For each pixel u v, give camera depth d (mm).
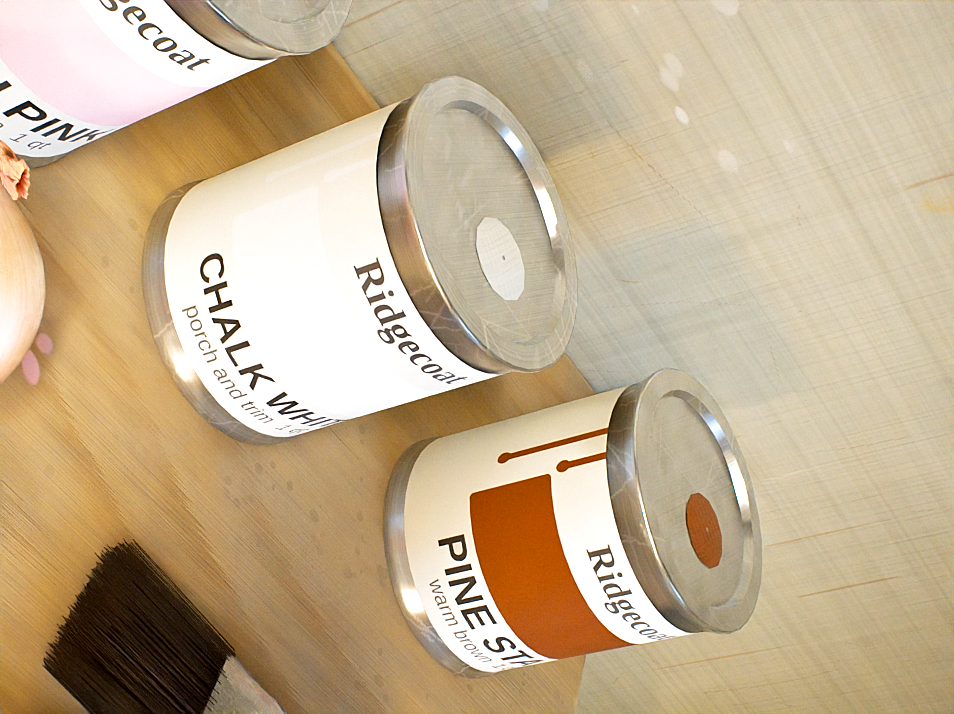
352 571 688
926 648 1018
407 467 730
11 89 541
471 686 738
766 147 779
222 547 626
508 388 834
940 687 1042
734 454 734
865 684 1055
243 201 613
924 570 967
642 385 679
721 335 869
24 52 528
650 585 659
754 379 886
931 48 724
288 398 621
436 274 565
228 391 625
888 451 904
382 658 690
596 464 666
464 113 618
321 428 696
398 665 698
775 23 731
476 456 707
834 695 1070
